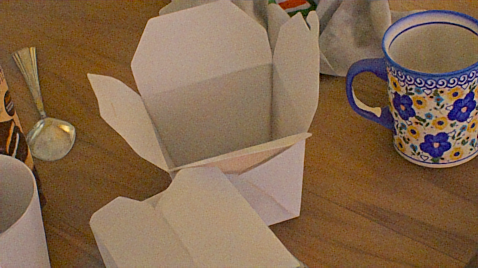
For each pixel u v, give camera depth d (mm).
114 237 649
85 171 865
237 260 613
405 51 821
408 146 811
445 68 838
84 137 898
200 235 628
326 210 795
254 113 820
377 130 856
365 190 805
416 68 837
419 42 823
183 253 620
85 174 862
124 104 753
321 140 856
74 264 786
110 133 898
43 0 1077
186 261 616
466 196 786
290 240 776
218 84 800
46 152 882
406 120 794
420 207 784
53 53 1001
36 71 978
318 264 755
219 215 643
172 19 795
